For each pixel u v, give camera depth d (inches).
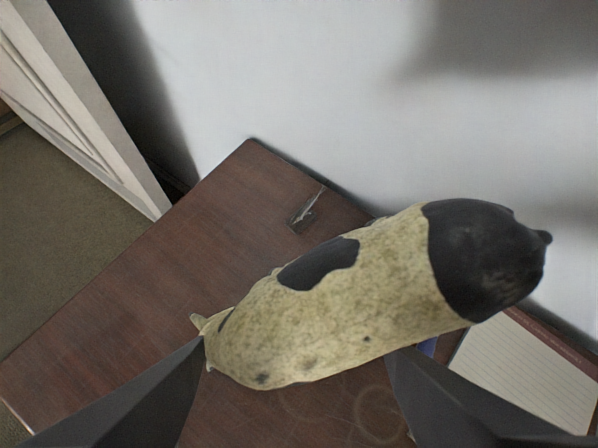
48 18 14.03
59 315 13.62
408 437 12.35
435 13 8.93
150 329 13.60
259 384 3.31
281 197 17.34
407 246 3.06
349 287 3.15
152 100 25.69
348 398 12.86
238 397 12.61
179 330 13.66
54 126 28.20
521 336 14.26
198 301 14.32
